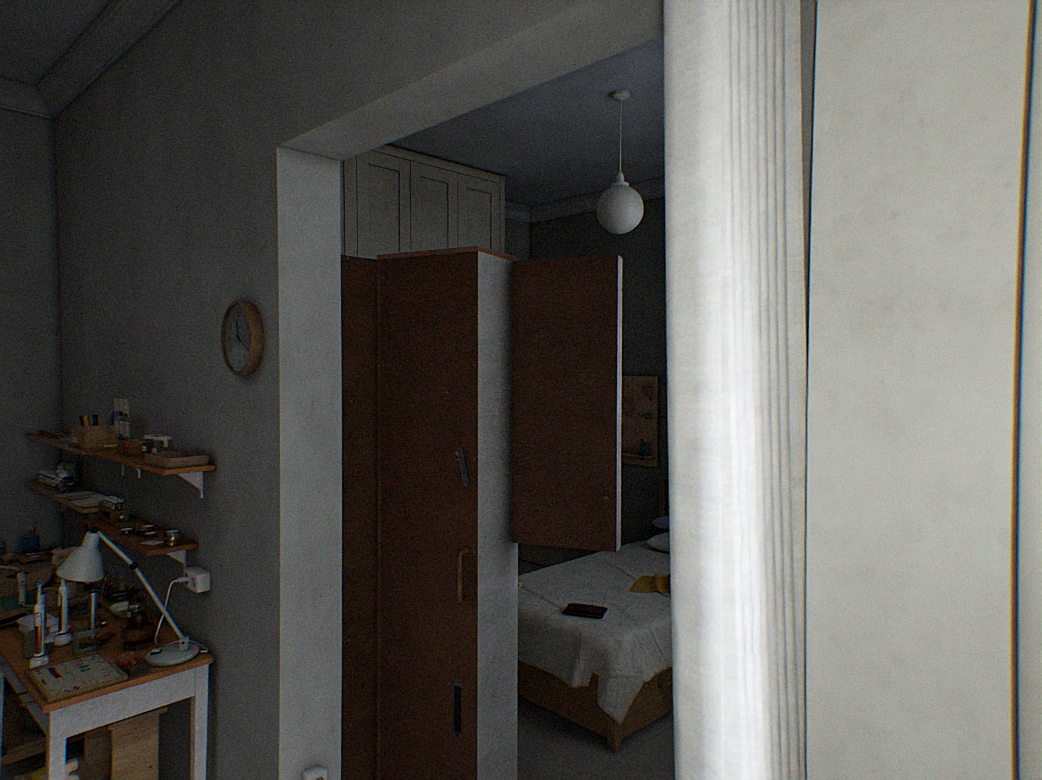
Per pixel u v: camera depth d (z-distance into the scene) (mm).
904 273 781
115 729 2557
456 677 2402
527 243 6432
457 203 4994
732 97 884
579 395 2434
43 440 3528
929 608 771
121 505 2987
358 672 2614
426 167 4798
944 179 754
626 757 3215
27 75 3620
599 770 3112
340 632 2326
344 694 2575
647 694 3434
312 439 2239
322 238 2249
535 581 4165
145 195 2939
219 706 2502
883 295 796
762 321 937
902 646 791
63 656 2513
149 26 2816
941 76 755
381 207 4561
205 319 2542
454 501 2390
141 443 2750
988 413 730
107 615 2914
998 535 726
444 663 2424
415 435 2460
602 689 3258
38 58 3420
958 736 757
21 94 3745
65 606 2619
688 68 871
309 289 2221
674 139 889
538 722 3519
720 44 832
